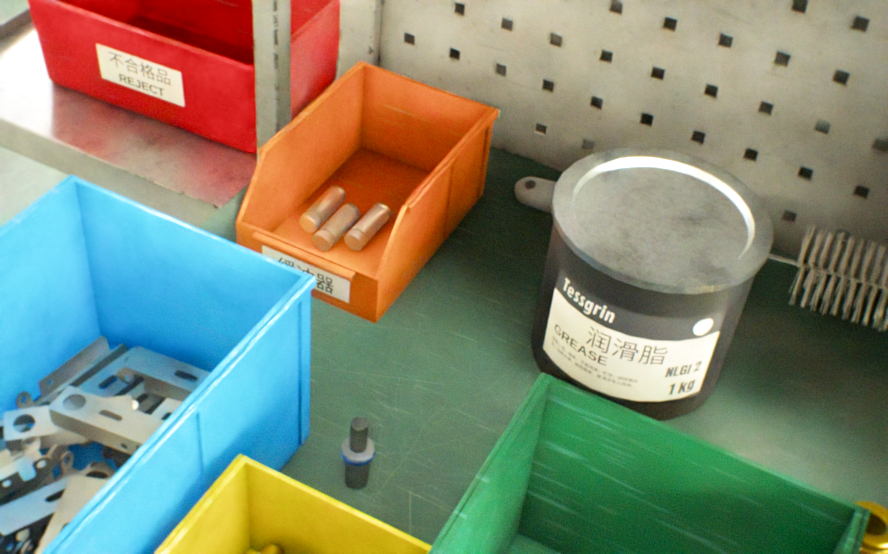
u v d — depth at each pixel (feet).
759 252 2.078
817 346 2.461
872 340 2.488
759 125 2.529
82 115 4.265
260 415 1.922
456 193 2.575
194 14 4.698
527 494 1.951
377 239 2.588
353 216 2.590
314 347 2.342
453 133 2.684
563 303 2.165
